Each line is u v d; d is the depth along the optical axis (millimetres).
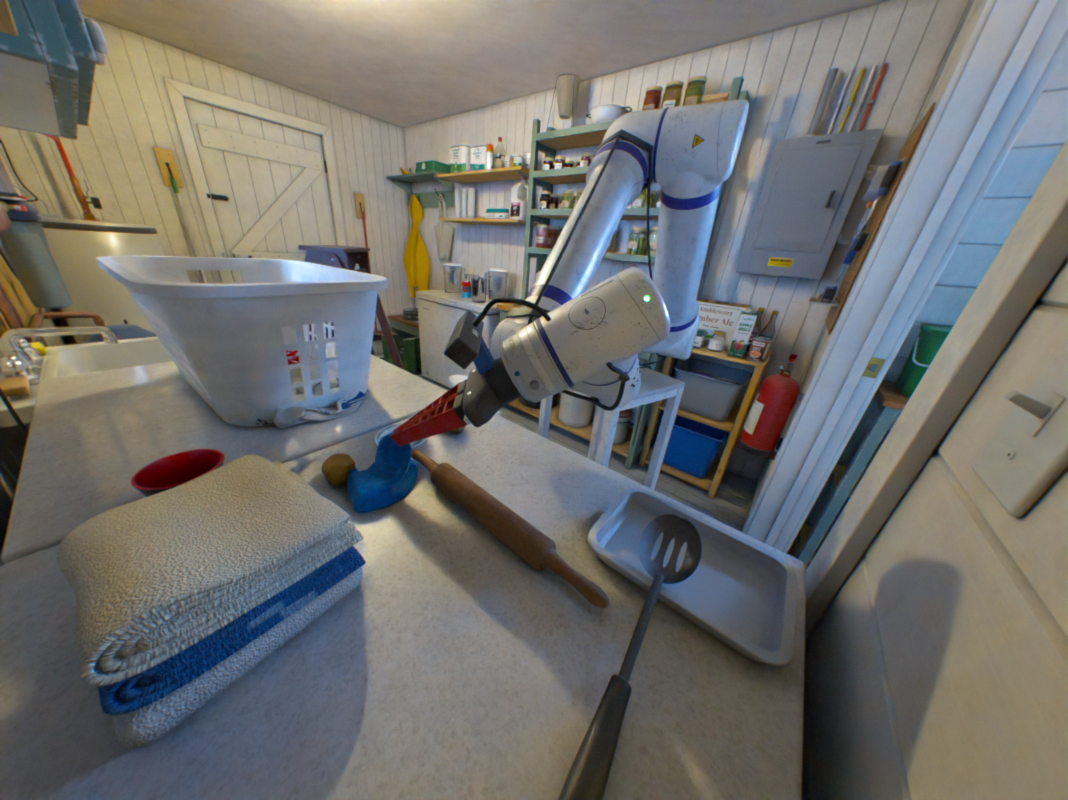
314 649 302
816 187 1536
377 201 3350
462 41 1825
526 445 641
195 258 836
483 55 1942
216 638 253
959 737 185
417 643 312
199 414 658
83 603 229
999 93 859
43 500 435
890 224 1041
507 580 378
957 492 265
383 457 484
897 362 1339
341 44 1948
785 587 367
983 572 211
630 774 244
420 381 894
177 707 240
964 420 291
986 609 199
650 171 714
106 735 243
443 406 454
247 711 260
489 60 1989
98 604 222
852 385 1185
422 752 246
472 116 2763
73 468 493
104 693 210
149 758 234
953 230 966
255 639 278
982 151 902
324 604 318
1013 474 210
